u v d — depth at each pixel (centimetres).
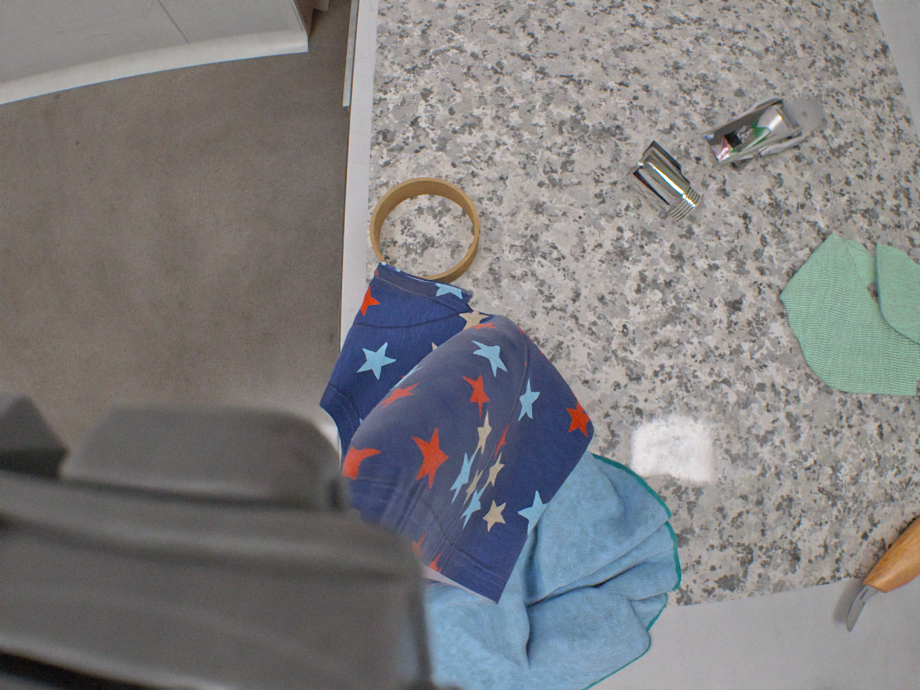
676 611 34.1
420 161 41.1
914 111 41.4
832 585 33.9
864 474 35.3
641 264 39.0
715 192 40.0
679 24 43.3
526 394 31.0
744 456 36.0
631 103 41.7
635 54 42.6
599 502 34.3
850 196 39.7
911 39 43.1
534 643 29.9
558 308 38.5
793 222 39.4
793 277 37.7
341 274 39.8
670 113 41.4
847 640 32.9
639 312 38.3
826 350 36.3
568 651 28.7
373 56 43.3
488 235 39.7
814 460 35.8
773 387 36.9
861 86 41.9
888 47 42.8
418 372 24.0
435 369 23.7
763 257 38.9
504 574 29.8
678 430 36.6
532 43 43.0
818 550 34.4
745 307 38.2
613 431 36.7
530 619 32.1
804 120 40.8
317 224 120.2
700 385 37.1
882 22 43.5
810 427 36.2
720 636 33.6
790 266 38.7
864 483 35.2
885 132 40.9
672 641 33.7
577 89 42.0
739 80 42.0
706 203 39.8
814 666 32.7
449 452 20.2
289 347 114.8
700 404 36.9
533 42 43.1
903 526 34.4
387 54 43.2
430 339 37.9
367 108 42.2
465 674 33.5
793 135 38.9
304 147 124.2
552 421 33.0
